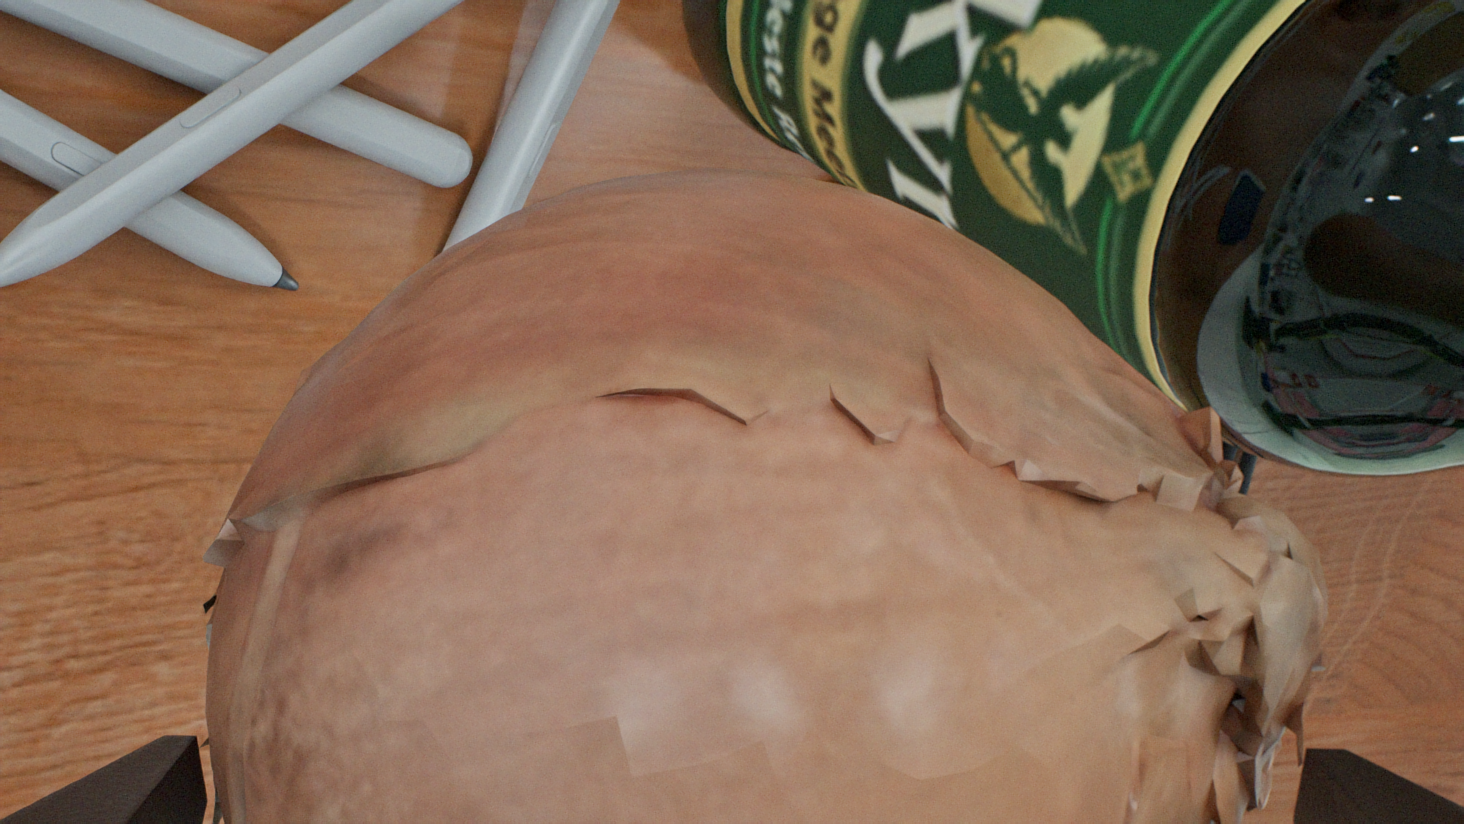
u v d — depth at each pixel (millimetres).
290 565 117
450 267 124
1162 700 115
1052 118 234
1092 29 230
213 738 127
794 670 102
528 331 113
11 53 268
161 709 341
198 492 320
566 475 107
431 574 108
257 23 280
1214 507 119
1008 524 109
